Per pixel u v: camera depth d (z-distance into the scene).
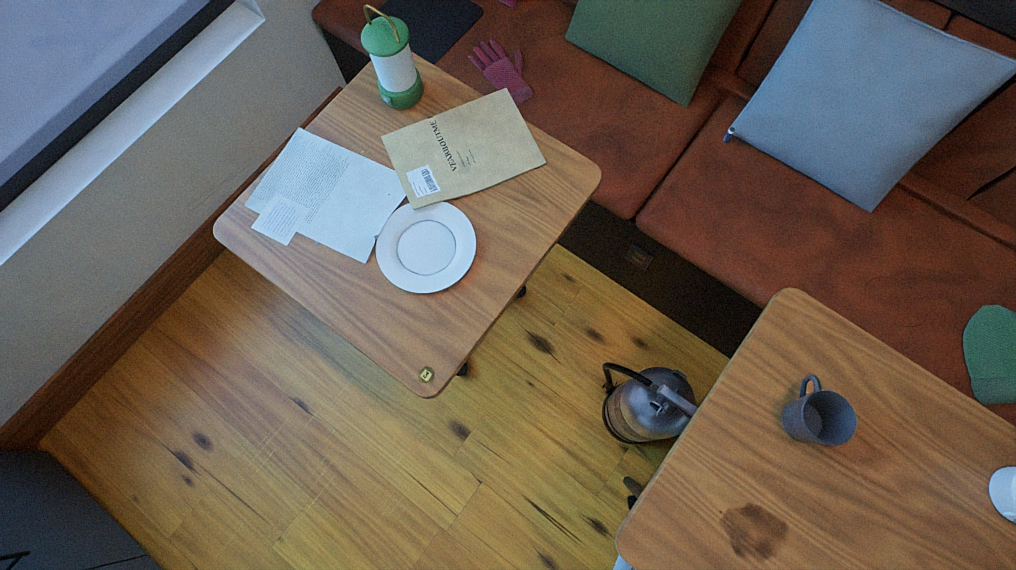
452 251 1.060
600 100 1.451
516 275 1.046
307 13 1.618
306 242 1.083
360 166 1.130
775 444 0.934
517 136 1.137
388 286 1.048
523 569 1.558
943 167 1.298
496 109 1.159
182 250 1.740
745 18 1.317
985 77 1.041
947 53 1.046
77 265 1.480
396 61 1.044
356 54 1.664
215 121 1.574
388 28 1.020
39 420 1.666
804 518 0.896
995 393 1.157
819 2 1.127
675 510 0.907
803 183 1.354
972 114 1.166
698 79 1.373
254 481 1.660
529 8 1.555
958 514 0.890
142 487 1.666
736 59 1.421
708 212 1.339
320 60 1.773
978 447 0.921
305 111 1.854
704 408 0.956
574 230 1.687
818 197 1.341
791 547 0.884
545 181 1.106
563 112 1.443
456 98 1.176
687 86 1.378
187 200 1.660
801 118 1.234
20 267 1.351
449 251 1.061
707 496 0.912
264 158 1.825
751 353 0.983
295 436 1.697
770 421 0.946
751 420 0.947
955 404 0.943
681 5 1.237
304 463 1.671
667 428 1.282
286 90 1.728
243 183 1.806
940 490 0.902
